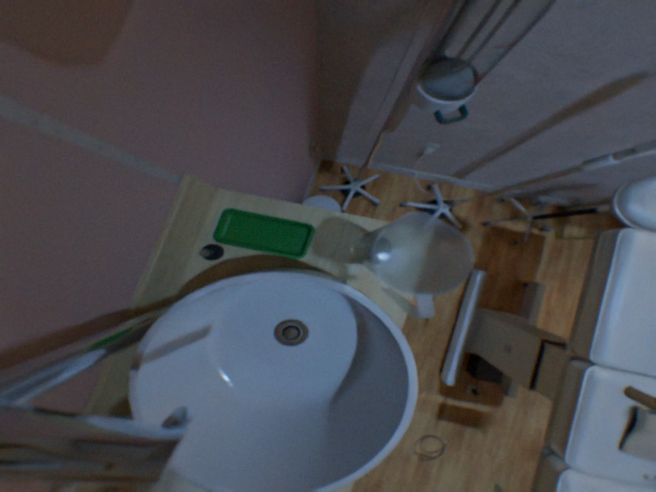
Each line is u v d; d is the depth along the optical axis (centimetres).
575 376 54.8
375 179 114.4
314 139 85.0
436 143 81.9
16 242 12.8
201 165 26.2
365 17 42.7
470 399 108.6
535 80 48.6
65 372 13.3
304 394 24.4
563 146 69.0
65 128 13.2
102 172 15.9
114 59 14.3
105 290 19.5
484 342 97.8
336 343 25.7
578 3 34.3
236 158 33.4
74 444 9.4
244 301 25.8
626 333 51.4
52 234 14.3
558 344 76.8
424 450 106.6
